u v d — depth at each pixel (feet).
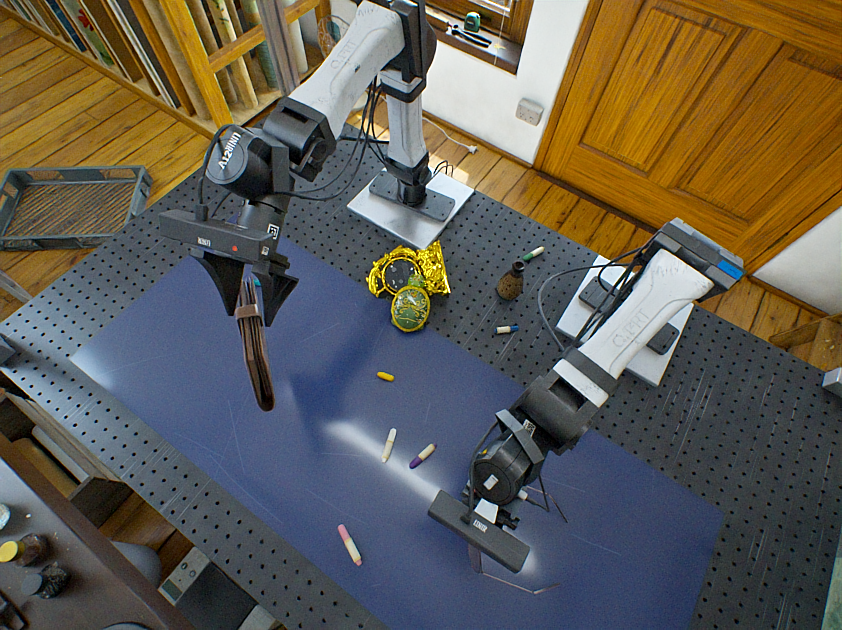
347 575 2.260
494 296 3.058
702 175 5.865
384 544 2.330
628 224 6.940
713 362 2.881
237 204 3.358
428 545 2.334
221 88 7.222
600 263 3.161
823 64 4.381
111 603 2.510
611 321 1.622
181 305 2.940
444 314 2.980
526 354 2.865
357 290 3.037
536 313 3.036
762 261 6.212
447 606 2.212
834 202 5.151
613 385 1.596
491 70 6.540
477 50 6.414
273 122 1.843
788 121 4.874
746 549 2.381
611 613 2.221
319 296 3.005
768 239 5.946
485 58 6.432
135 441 2.536
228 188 1.670
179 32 5.582
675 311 1.558
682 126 5.540
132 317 2.888
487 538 1.707
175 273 3.052
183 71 6.516
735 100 5.001
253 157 1.651
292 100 1.854
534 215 6.961
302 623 2.166
